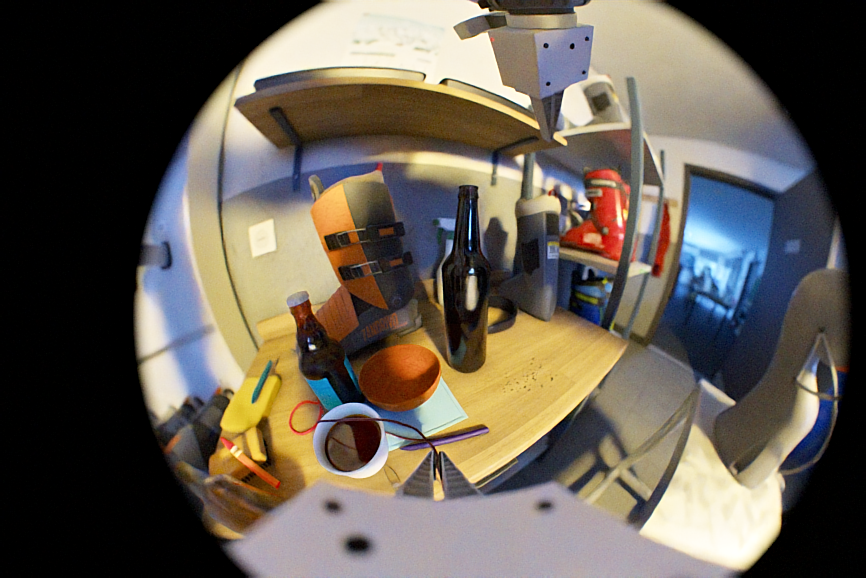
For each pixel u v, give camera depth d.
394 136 0.319
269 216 0.206
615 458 0.744
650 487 0.513
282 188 0.200
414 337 0.391
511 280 0.557
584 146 0.444
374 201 0.225
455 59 0.221
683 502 0.095
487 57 0.249
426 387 0.255
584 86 0.287
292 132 0.111
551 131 0.197
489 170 0.533
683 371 1.333
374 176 0.211
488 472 0.177
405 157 0.372
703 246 5.504
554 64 0.066
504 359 0.349
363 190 0.202
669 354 1.618
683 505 0.090
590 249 0.609
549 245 0.416
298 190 0.233
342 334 0.258
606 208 0.494
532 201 0.390
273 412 0.143
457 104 0.222
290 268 0.304
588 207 0.548
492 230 0.652
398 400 0.233
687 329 2.212
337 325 0.251
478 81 0.314
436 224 0.428
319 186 0.160
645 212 1.409
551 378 0.307
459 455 0.182
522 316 0.511
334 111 0.131
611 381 1.324
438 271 0.501
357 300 0.283
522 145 0.419
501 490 0.651
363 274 0.256
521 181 0.622
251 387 0.140
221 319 0.126
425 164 0.414
